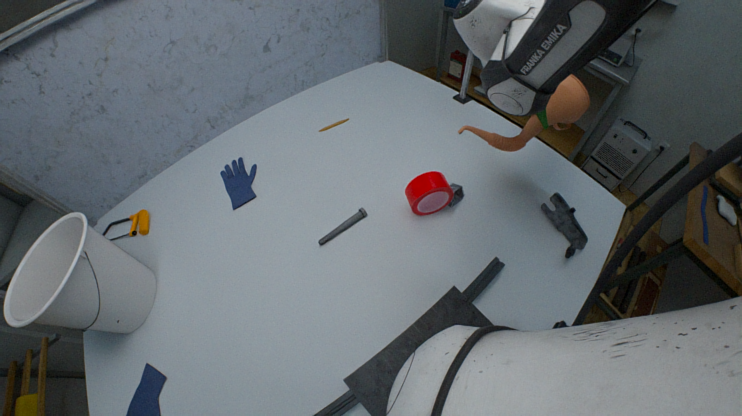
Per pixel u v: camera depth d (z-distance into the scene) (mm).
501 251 554
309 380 417
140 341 442
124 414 337
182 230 634
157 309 493
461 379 89
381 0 913
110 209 707
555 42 154
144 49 511
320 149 787
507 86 250
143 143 684
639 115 1234
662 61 935
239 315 494
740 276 361
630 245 89
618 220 572
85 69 421
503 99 273
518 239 568
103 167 612
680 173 1131
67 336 797
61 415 555
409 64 2502
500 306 480
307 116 906
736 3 502
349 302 509
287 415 376
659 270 949
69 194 556
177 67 619
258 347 454
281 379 417
